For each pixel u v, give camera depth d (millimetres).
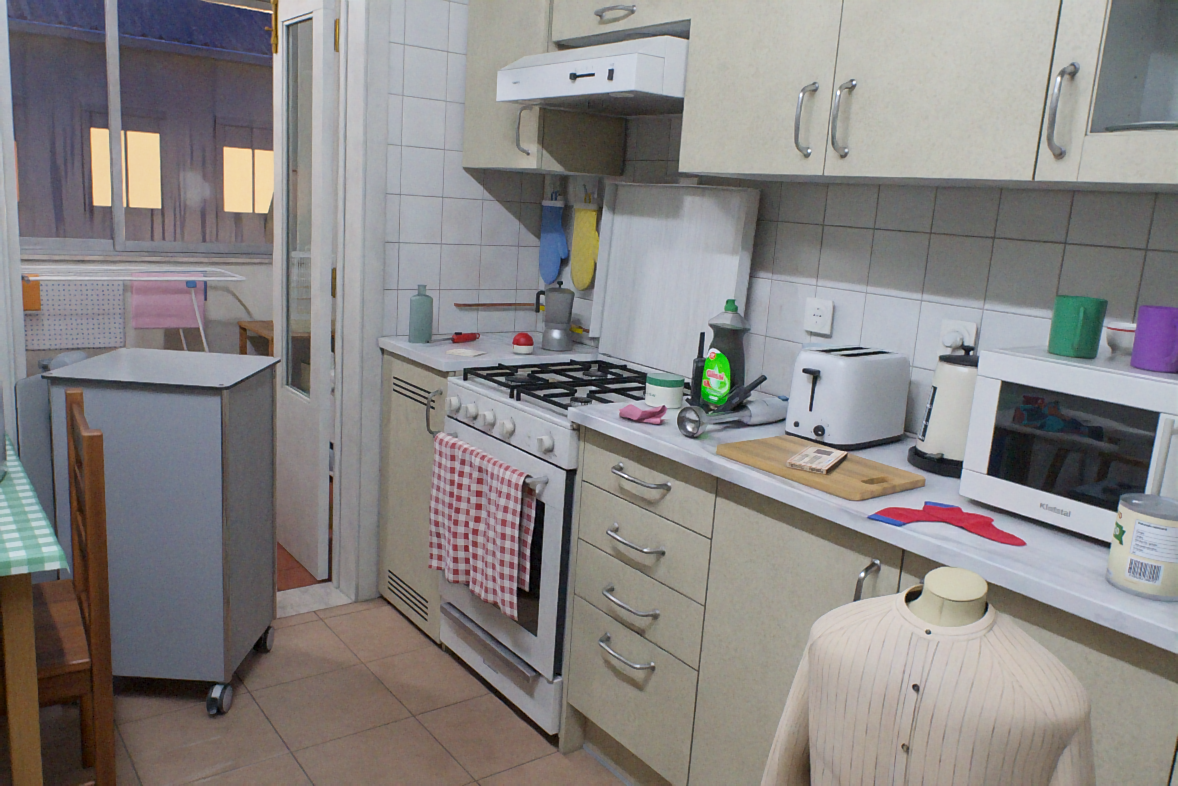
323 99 2963
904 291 2135
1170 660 1201
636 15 2341
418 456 2861
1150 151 1400
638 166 2851
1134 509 1257
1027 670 898
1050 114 1469
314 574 3306
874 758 952
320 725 2422
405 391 2903
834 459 1755
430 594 2858
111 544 2354
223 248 4704
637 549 1996
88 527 1726
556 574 2268
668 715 2016
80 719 2157
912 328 2124
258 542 2615
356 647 2843
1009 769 885
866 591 1576
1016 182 1627
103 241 4417
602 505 2157
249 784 2167
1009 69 1564
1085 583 1291
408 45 2876
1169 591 1244
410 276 3033
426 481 2829
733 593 1832
